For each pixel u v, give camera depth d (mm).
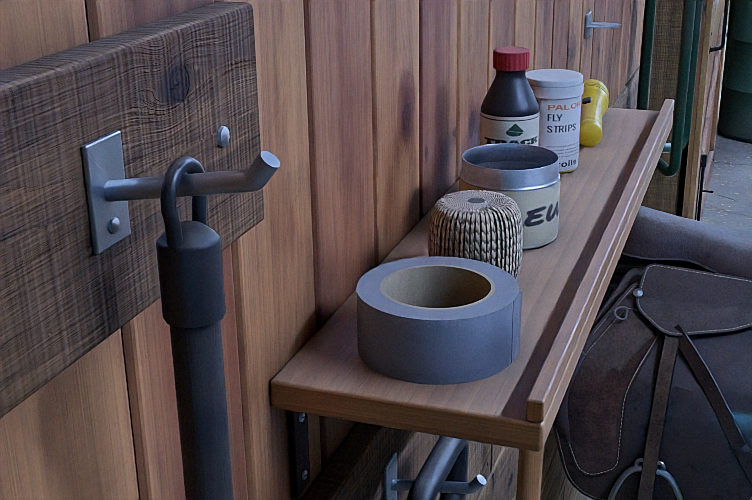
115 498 581
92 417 552
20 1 465
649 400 1834
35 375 460
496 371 758
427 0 1008
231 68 598
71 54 481
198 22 561
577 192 1125
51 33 487
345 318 848
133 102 509
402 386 744
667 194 4552
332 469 873
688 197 4518
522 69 1034
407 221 1022
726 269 1872
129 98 505
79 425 542
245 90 617
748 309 1829
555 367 731
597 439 1857
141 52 511
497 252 863
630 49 2508
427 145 1058
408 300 821
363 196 899
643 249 1925
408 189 1014
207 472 517
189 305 484
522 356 782
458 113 1155
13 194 434
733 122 6565
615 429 1845
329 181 824
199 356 496
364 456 894
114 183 487
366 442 910
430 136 1064
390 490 963
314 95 779
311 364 776
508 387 740
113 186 486
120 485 585
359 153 879
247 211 636
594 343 1885
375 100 904
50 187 456
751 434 1782
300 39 745
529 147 1022
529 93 1044
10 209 433
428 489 895
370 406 734
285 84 730
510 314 756
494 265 866
